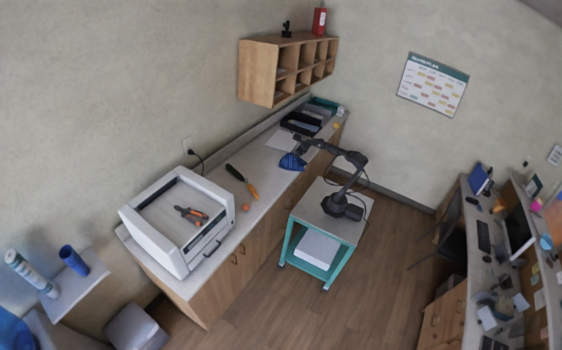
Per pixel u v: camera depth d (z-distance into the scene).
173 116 1.144
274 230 1.818
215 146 1.585
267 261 2.054
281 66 1.587
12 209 0.507
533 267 1.008
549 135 1.325
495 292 0.997
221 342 1.448
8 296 0.484
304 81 1.873
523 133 1.524
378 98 2.290
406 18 1.681
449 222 1.658
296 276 1.959
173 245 0.842
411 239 2.335
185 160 1.370
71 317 0.841
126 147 0.954
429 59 1.780
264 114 2.004
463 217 1.929
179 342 1.391
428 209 2.622
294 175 1.618
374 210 2.648
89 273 0.800
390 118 2.336
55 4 0.402
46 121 0.565
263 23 1.422
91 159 0.803
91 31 0.574
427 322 1.434
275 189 1.497
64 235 0.760
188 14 0.910
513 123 1.557
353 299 1.802
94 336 1.021
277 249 2.163
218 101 1.414
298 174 1.656
